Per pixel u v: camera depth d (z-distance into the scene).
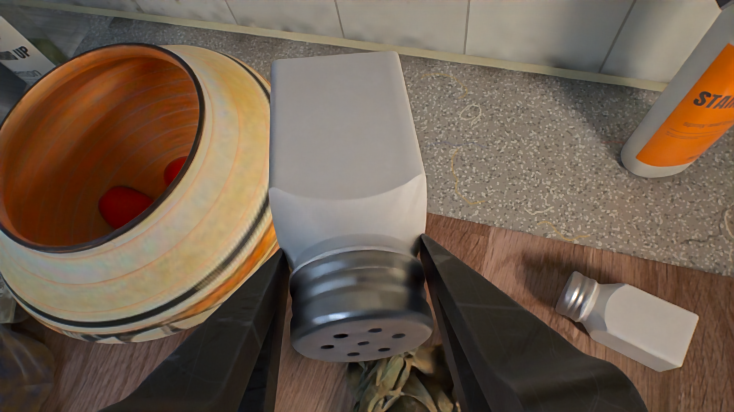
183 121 0.507
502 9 0.464
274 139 0.138
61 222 0.455
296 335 0.119
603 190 0.459
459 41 0.522
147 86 0.479
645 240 0.434
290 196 0.126
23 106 0.367
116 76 0.460
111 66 0.438
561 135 0.489
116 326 0.330
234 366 0.096
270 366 0.120
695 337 0.393
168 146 0.515
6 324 0.425
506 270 0.438
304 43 0.587
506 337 0.095
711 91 0.332
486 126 0.505
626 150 0.452
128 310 0.325
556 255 0.437
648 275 0.419
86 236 0.467
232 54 0.596
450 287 0.113
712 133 0.380
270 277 0.125
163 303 0.326
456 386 0.120
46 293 0.330
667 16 0.418
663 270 0.419
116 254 0.313
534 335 0.095
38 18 0.673
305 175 0.130
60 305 0.329
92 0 0.645
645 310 0.363
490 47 0.517
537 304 0.422
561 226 0.451
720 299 0.402
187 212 0.321
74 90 0.439
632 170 0.456
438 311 0.128
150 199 0.477
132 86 0.475
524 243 0.445
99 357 0.456
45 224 0.441
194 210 0.323
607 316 0.367
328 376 0.421
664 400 0.378
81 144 0.474
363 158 0.133
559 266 0.432
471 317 0.102
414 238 0.134
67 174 0.467
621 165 0.467
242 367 0.101
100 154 0.487
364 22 0.537
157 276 0.321
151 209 0.304
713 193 0.443
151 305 0.325
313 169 0.131
